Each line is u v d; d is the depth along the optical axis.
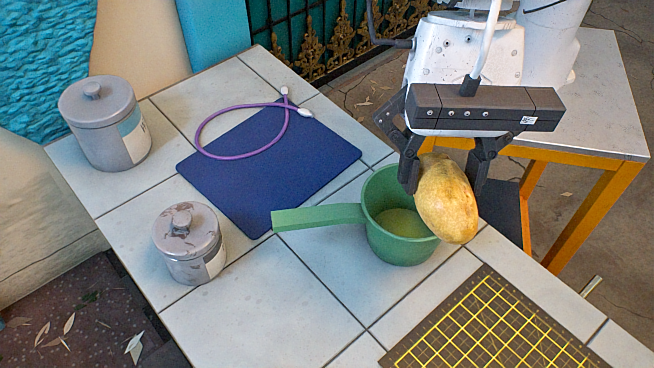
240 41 1.022
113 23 0.871
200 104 0.928
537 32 0.880
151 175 0.819
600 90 0.976
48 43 0.791
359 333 0.654
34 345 1.051
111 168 0.812
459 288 0.693
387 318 0.666
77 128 0.745
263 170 0.822
